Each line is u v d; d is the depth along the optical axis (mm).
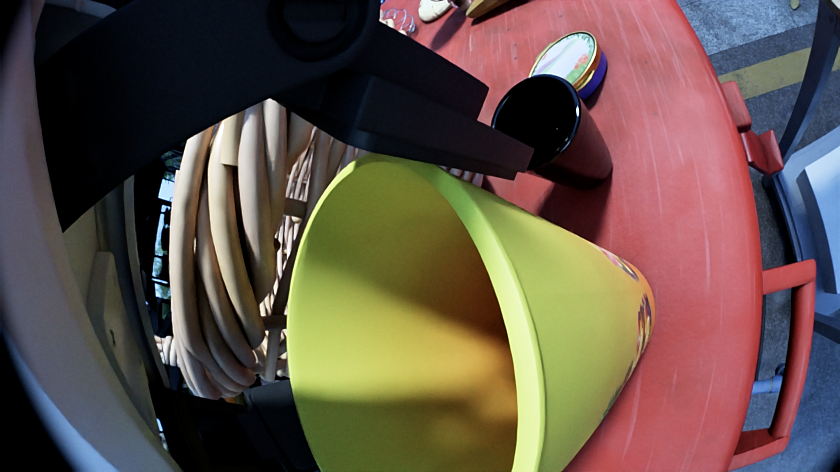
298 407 60
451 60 279
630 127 140
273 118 69
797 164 414
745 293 80
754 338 70
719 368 76
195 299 60
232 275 64
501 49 231
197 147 59
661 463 73
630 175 136
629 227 130
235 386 82
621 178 139
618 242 133
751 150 146
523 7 224
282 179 74
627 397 103
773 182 486
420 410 79
